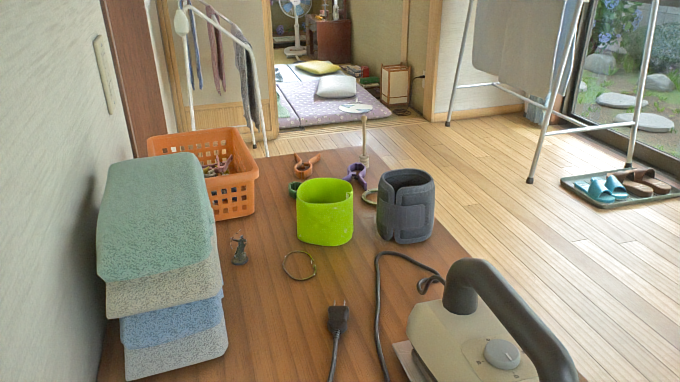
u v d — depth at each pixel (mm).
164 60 2803
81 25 751
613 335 1662
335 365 561
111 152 838
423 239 788
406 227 765
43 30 552
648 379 1503
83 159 643
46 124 512
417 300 666
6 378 349
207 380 554
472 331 509
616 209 2396
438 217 2353
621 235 2195
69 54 651
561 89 2573
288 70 4697
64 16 656
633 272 1961
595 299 1822
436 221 847
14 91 438
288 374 559
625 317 1737
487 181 2682
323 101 3772
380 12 4235
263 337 610
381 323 628
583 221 2303
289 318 639
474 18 3290
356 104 3677
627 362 1560
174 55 2902
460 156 2985
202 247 513
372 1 4381
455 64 3390
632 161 2878
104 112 828
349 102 3742
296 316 642
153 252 506
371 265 738
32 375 393
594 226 2263
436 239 797
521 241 2163
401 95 3813
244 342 603
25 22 496
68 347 485
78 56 700
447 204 2464
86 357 539
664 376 1513
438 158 2964
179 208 553
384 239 793
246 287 697
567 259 2041
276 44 5832
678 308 1777
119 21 1883
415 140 3226
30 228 429
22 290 394
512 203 2463
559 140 3182
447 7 3209
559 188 2597
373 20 4418
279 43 5852
